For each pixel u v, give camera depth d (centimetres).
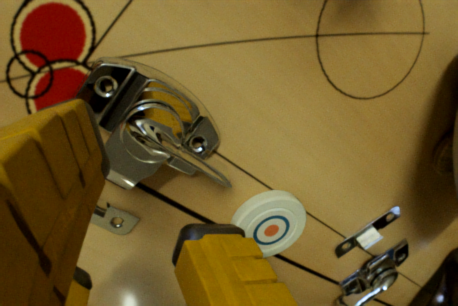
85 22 11.3
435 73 16.9
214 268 9.0
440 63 16.7
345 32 14.3
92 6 11.1
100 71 11.9
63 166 5.5
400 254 23.7
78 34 11.4
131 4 11.5
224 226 10.6
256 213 16.8
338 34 14.3
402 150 18.9
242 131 15.3
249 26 13.1
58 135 5.6
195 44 12.9
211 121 14.3
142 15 11.8
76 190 6.0
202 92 13.9
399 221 22.2
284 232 18.0
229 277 8.7
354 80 15.7
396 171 19.6
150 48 12.5
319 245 20.7
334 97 15.8
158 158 12.9
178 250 10.1
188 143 14.4
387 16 14.5
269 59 14.0
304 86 15.1
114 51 12.2
